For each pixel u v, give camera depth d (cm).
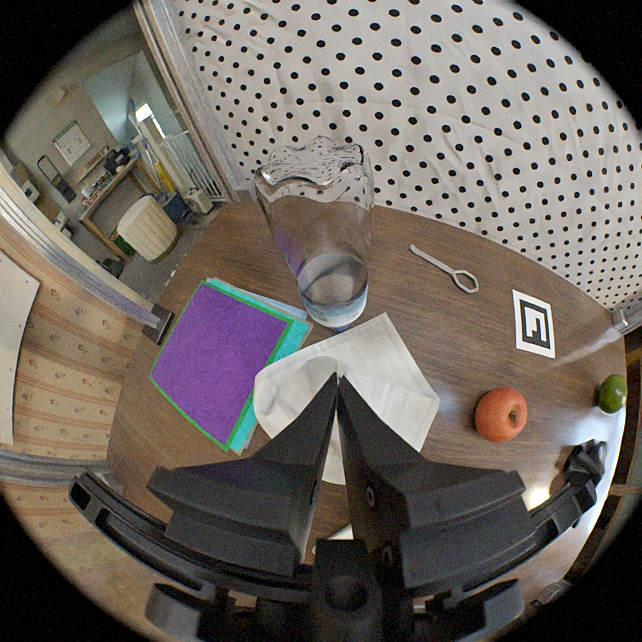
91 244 124.3
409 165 24.9
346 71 14.4
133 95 92.4
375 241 31.2
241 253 33.7
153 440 22.8
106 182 97.6
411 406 21.0
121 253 141.2
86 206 87.7
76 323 41.9
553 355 19.9
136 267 149.5
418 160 23.5
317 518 17.5
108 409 57.4
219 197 165.8
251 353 25.9
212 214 155.7
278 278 30.6
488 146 16.1
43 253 8.3
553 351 20.1
